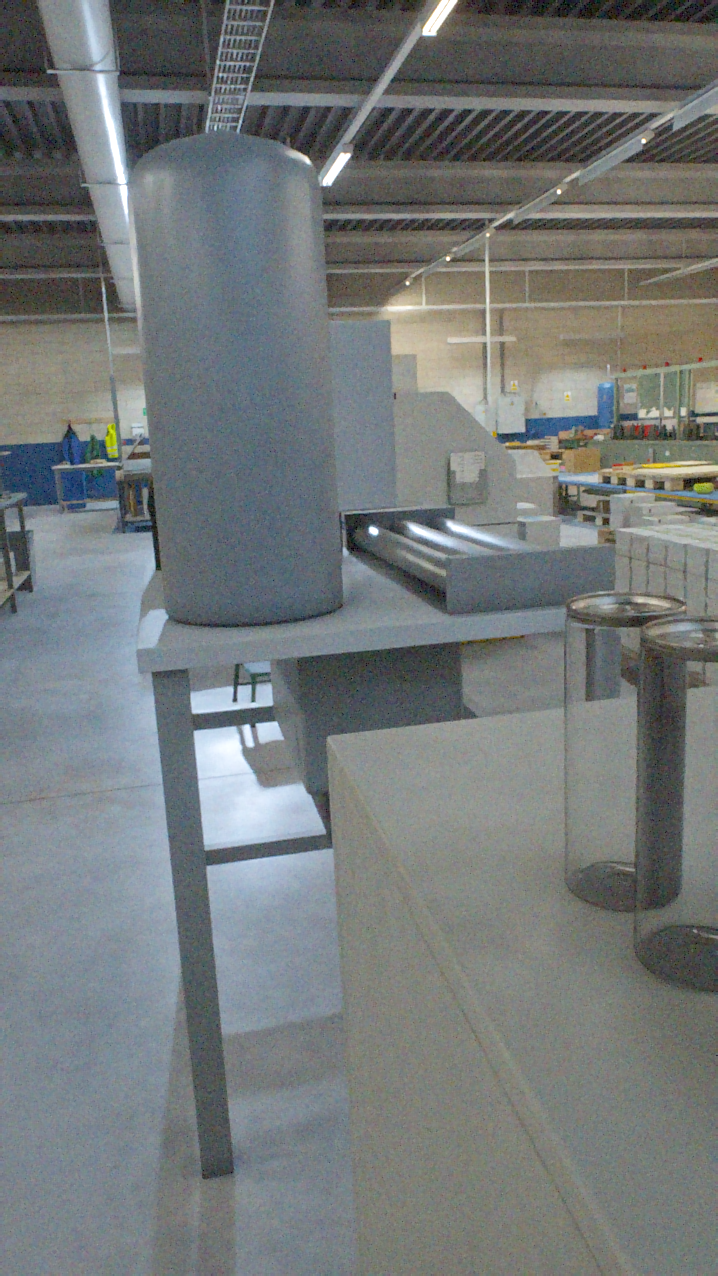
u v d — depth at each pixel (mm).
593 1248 304
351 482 2328
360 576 2083
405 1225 628
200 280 1486
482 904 495
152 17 8026
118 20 8004
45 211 12423
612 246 19173
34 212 12397
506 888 511
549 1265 348
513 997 414
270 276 1505
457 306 19782
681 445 12834
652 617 445
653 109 9322
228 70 8318
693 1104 345
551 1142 335
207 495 1566
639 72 9098
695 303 21858
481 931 469
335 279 20008
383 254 18228
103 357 19326
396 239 18169
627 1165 319
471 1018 421
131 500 13551
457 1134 466
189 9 8059
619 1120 339
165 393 1565
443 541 2094
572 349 21442
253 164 1466
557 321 21235
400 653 1915
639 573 4515
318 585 1652
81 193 12571
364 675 1908
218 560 1586
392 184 13407
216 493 1559
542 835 573
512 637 5786
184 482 1577
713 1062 367
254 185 1470
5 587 7539
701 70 9224
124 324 19286
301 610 1629
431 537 2182
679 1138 330
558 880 517
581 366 21487
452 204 13563
